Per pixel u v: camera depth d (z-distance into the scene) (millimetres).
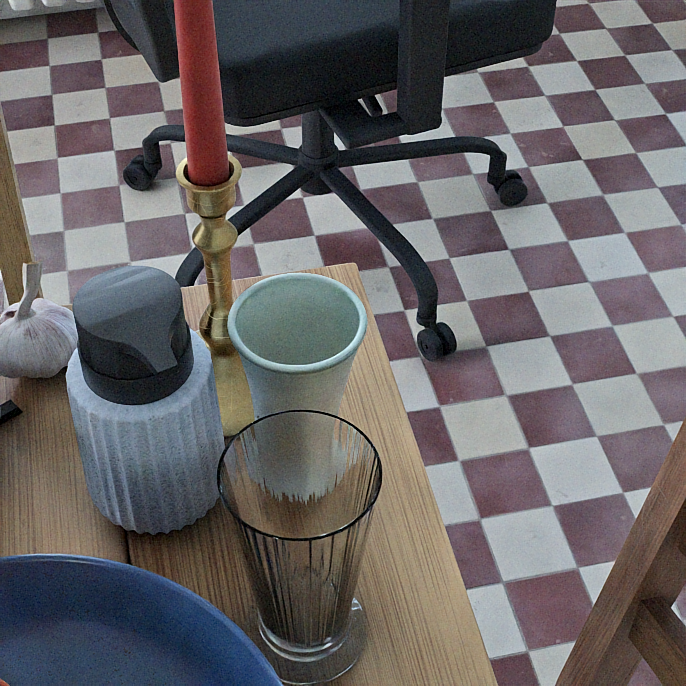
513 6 1528
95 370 575
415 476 686
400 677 599
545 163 2115
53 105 2236
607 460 1657
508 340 1815
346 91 1497
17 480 683
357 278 800
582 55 2354
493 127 2188
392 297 1880
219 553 650
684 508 683
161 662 563
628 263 1935
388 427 711
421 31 1393
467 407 1723
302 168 1862
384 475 687
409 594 632
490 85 2281
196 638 551
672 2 2497
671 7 2483
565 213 2021
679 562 727
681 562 727
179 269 1749
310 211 2023
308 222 2003
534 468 1647
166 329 558
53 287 1894
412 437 706
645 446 1674
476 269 1924
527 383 1755
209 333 692
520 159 2123
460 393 1742
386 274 1916
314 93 1478
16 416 717
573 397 1737
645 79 2298
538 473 1642
